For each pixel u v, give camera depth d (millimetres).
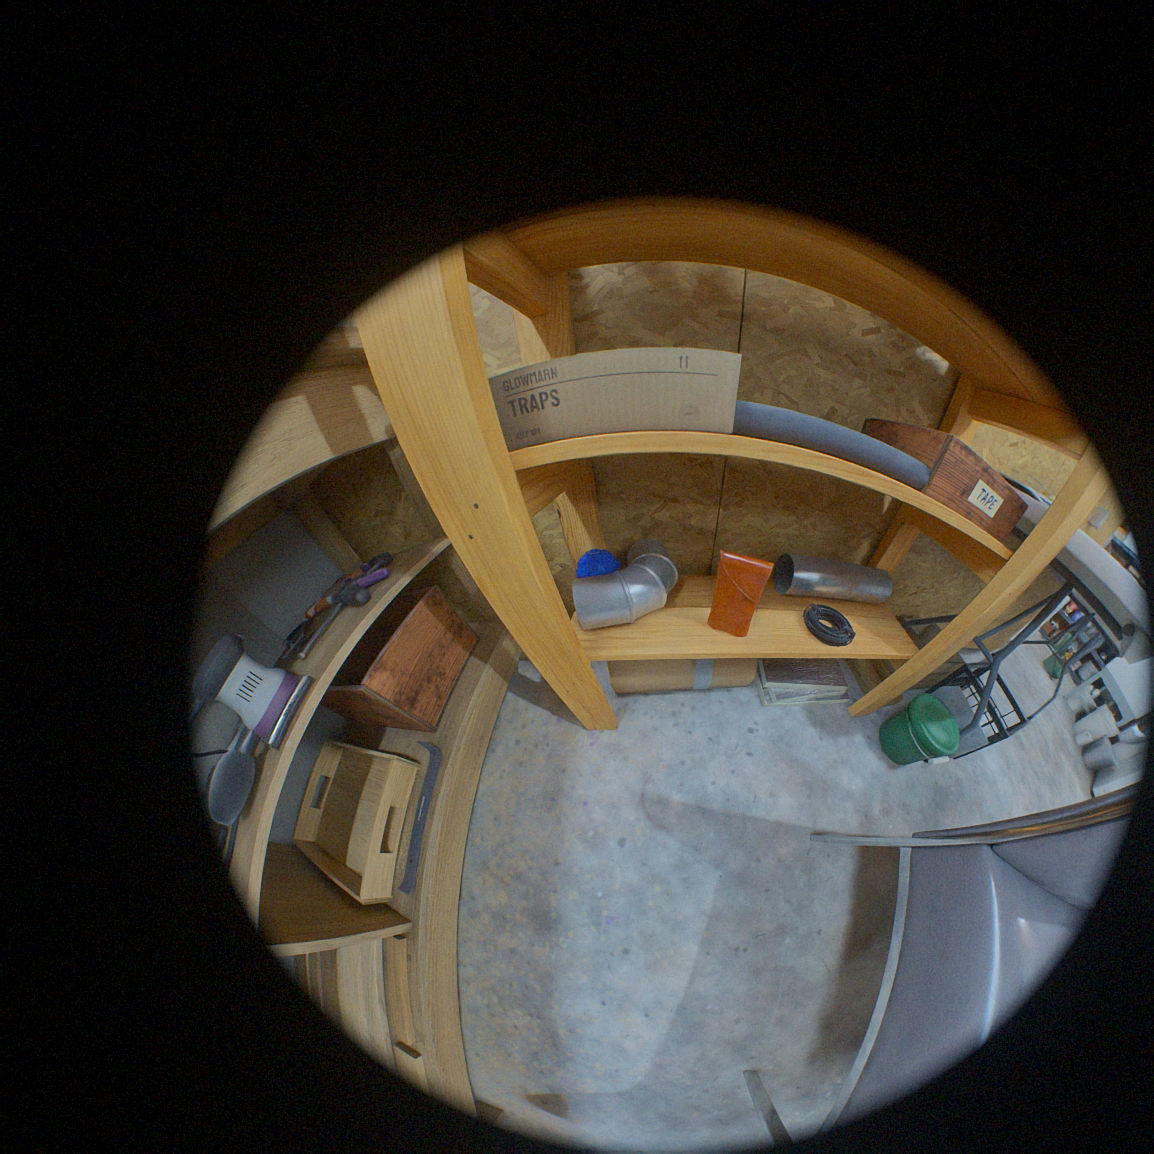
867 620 491
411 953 143
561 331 138
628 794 542
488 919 335
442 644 422
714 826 499
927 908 133
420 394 59
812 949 311
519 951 303
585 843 470
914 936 125
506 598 242
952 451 115
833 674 666
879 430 196
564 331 139
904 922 153
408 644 329
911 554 494
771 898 396
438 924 216
